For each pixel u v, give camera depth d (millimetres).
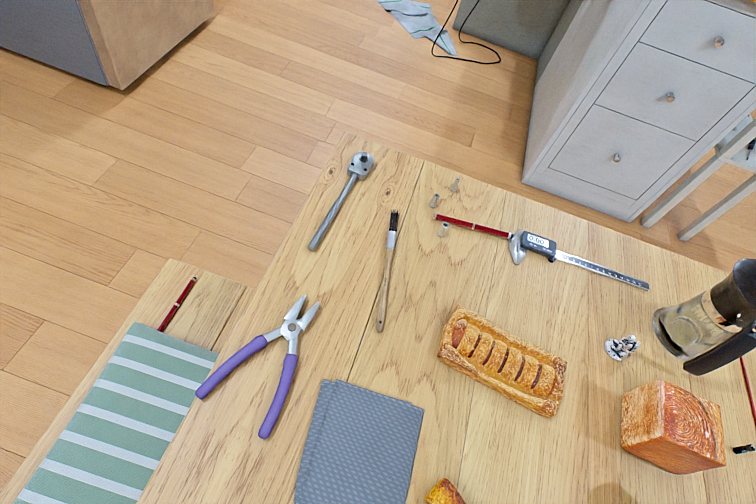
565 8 2277
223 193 1539
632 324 628
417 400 504
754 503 514
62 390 1096
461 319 558
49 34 1556
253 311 525
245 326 513
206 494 413
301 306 529
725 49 1284
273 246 1457
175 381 700
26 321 1171
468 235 662
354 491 432
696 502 501
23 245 1288
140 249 1355
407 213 663
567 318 611
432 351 542
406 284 590
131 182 1489
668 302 665
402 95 2071
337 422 468
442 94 2141
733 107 1400
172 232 1411
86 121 1601
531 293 623
